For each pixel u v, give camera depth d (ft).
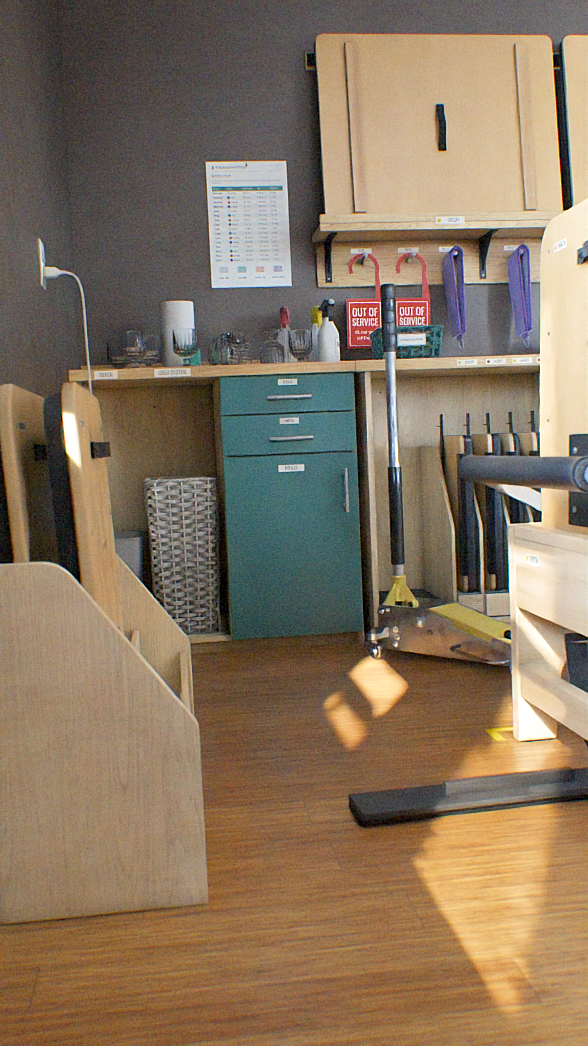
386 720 7.517
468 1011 3.652
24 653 4.416
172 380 10.405
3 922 4.489
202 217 11.251
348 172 11.021
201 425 11.334
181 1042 3.539
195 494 10.189
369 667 9.315
